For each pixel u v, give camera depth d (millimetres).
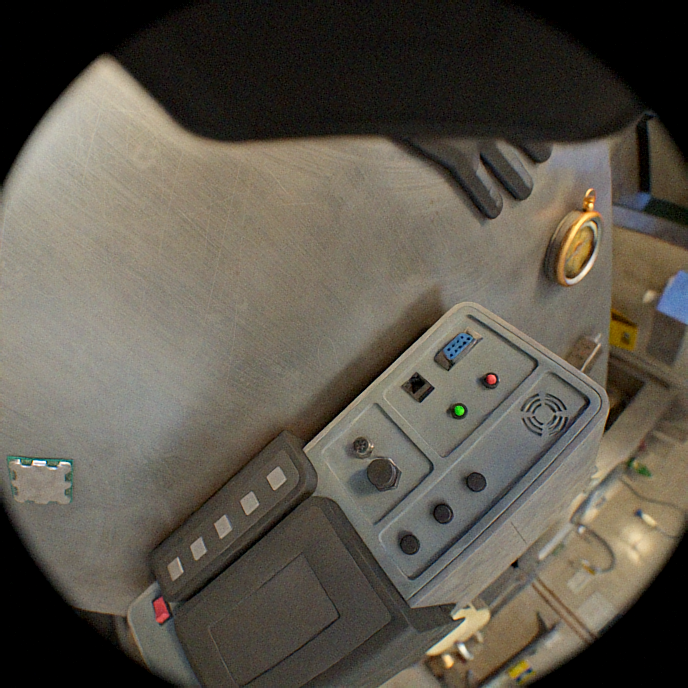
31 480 173
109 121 123
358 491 230
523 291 342
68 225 134
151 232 154
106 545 230
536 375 217
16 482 167
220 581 216
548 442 198
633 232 1445
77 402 173
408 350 264
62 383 164
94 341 164
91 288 152
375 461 220
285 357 231
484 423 216
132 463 209
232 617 202
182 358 194
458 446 218
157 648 221
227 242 175
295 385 248
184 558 235
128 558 248
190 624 208
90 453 191
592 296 442
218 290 185
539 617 2164
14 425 158
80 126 118
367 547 208
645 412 2035
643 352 2065
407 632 164
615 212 1533
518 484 192
